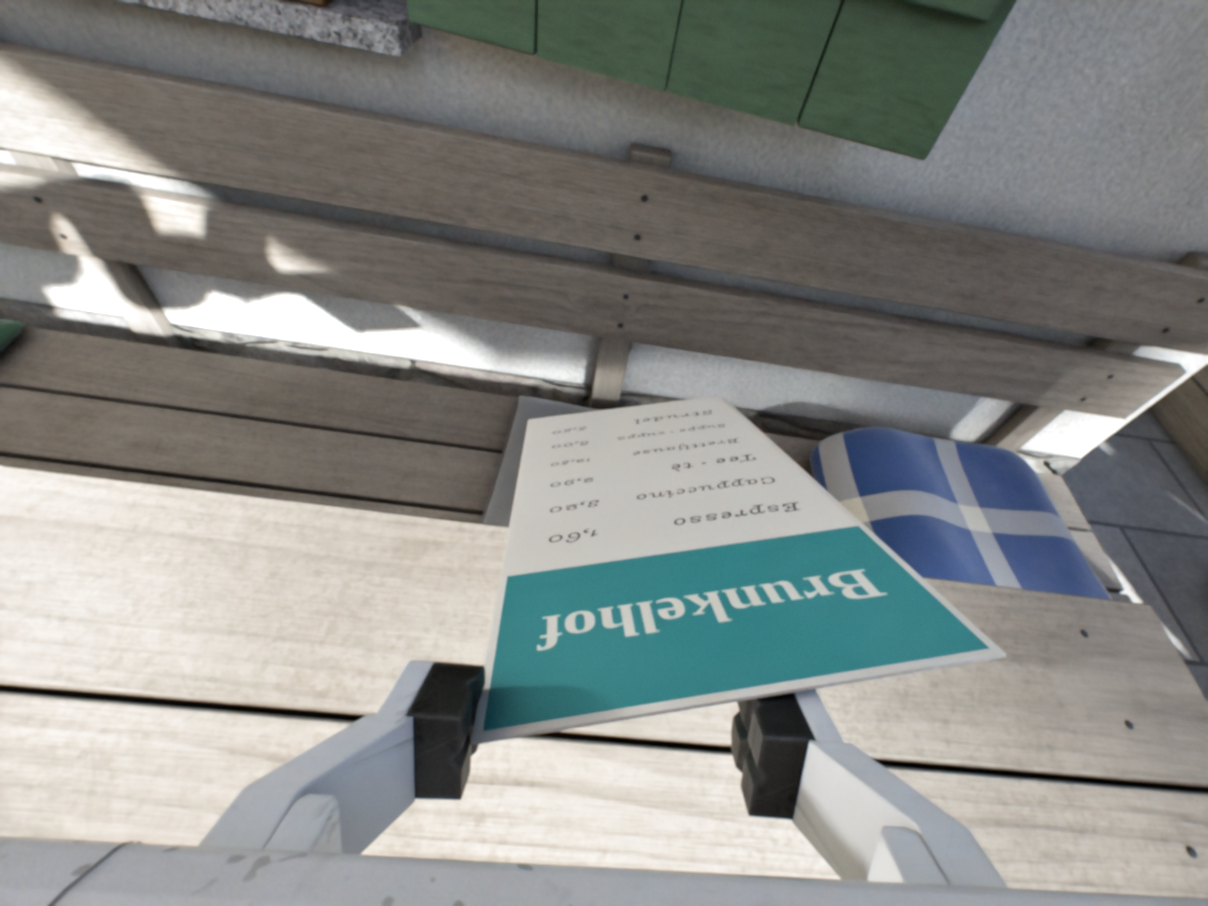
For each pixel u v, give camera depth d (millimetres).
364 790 85
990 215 693
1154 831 364
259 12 506
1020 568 747
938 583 459
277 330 896
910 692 396
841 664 108
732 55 463
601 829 315
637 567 147
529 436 259
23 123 610
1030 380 839
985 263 690
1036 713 401
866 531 153
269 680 335
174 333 902
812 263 701
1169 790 384
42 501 380
